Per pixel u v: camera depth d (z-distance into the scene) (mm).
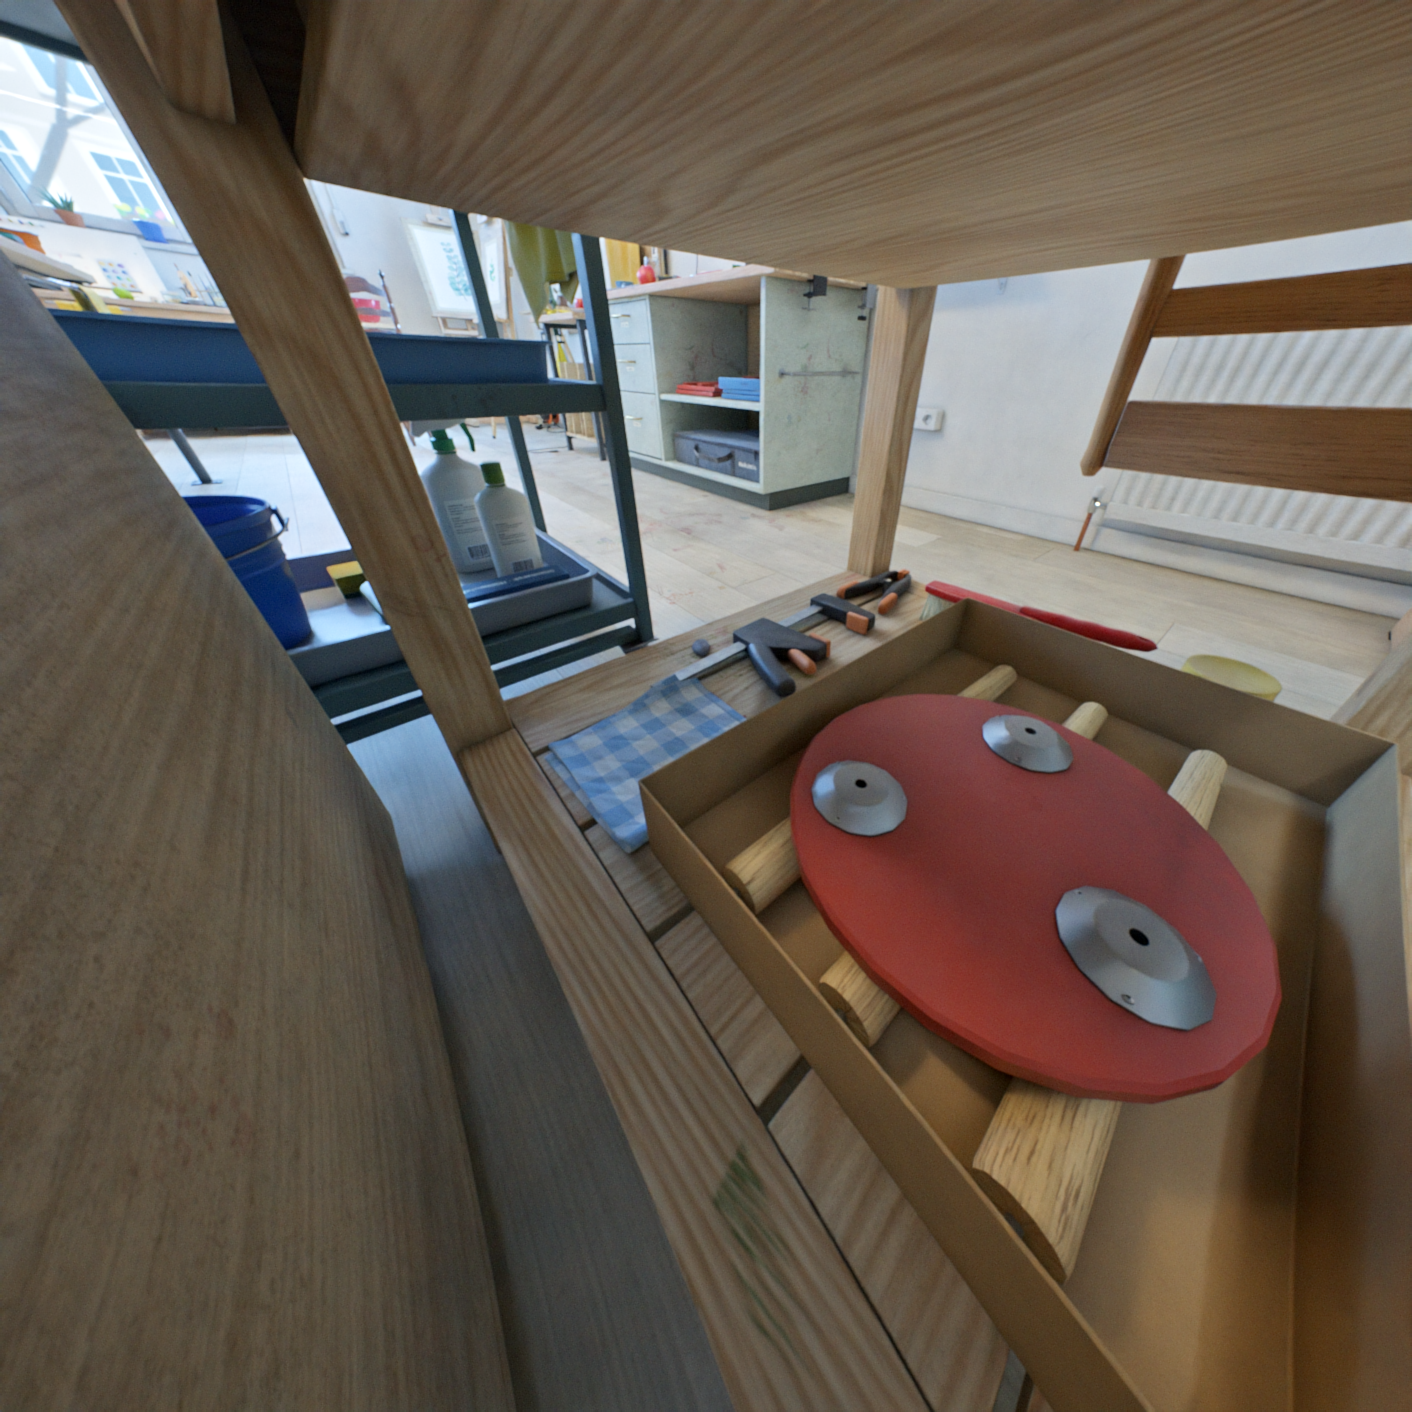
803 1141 244
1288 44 164
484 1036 420
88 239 2846
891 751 402
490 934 491
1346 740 408
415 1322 192
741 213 327
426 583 402
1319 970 310
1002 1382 292
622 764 458
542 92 187
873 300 1680
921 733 423
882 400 736
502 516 702
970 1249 197
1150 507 1323
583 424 2823
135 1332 103
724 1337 200
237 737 251
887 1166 233
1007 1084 263
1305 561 1211
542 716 524
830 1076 250
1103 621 1106
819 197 294
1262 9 148
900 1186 229
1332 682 905
